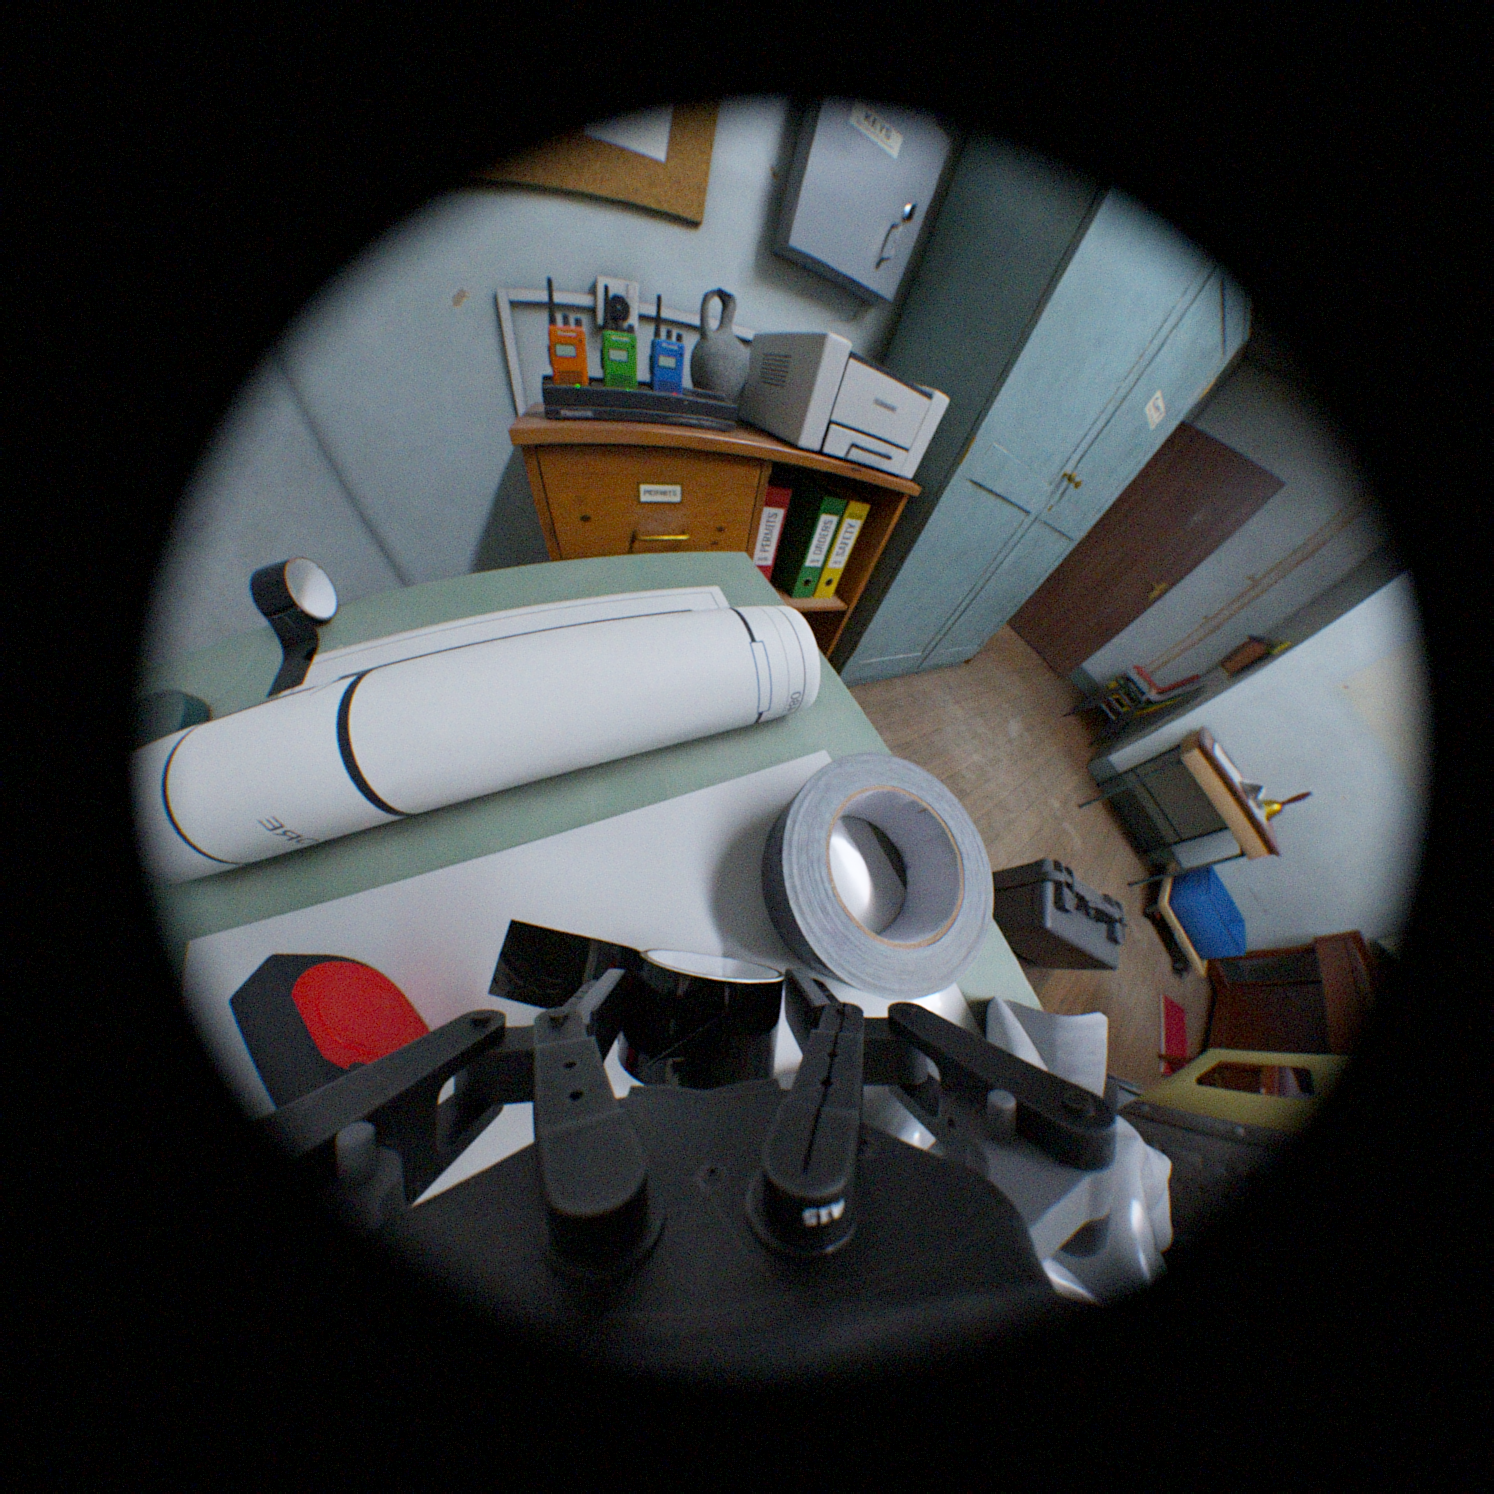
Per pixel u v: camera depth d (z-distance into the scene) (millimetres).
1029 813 1300
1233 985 871
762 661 169
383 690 93
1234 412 818
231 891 68
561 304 329
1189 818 1182
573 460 368
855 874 178
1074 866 1195
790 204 270
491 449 482
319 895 91
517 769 126
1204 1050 766
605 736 141
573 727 130
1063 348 372
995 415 490
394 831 121
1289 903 742
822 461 518
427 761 101
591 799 166
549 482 376
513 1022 98
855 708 261
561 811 157
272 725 68
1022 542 931
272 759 66
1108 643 2071
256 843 66
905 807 168
